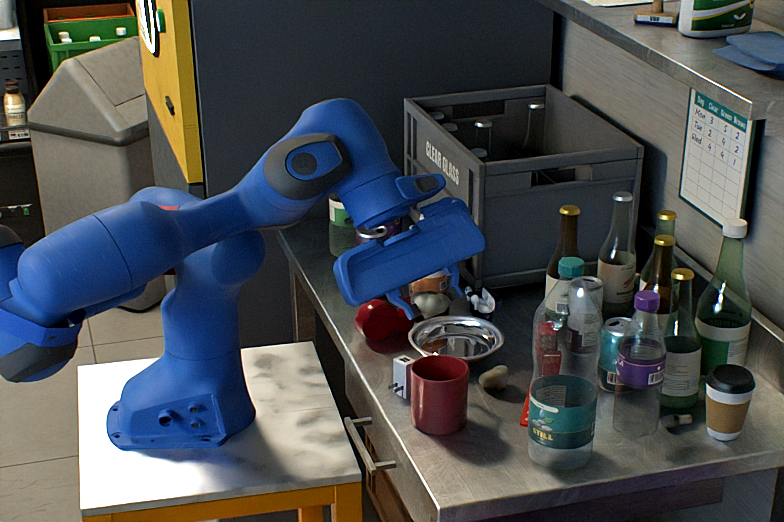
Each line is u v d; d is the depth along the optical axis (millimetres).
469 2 2487
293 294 2586
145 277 1545
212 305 1825
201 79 2412
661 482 1766
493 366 2023
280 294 2670
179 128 2505
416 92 2544
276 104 2475
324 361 2775
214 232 1679
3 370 1555
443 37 2506
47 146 3876
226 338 1877
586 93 2529
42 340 1532
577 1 1999
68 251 1496
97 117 3723
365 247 1644
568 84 2606
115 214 1532
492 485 1727
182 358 1878
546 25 2554
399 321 2111
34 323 1523
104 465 1863
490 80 2576
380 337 2103
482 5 2497
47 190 3959
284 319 2700
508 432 1847
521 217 2216
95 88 3713
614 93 2409
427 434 1844
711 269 2151
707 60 1689
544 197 2211
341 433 1935
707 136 2048
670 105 2206
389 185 1650
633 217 2275
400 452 1830
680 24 1800
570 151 2481
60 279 1490
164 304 1860
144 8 2739
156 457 1881
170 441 1904
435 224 1678
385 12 2450
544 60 2588
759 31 1822
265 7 2382
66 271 1491
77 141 3804
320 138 1628
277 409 2000
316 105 1664
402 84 2528
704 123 2051
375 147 1660
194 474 1840
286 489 1824
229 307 1853
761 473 2091
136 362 2142
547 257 2270
